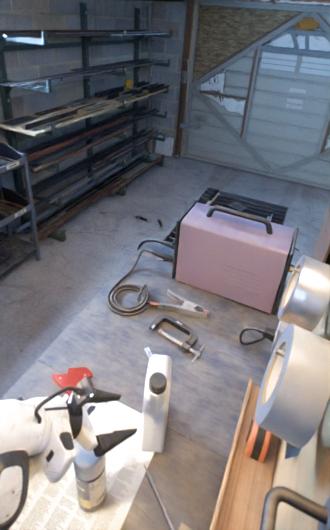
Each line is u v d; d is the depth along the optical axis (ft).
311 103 13.738
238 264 4.144
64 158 9.609
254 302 4.282
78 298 8.259
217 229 4.137
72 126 11.735
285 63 13.472
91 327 3.933
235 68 14.377
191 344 3.759
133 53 14.119
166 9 14.394
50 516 2.452
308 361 1.220
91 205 12.214
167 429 3.023
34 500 2.524
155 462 2.794
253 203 7.638
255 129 15.081
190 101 15.672
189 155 16.834
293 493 1.027
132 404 3.194
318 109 13.723
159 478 2.699
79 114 9.905
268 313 4.315
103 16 11.793
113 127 12.510
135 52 14.079
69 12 10.281
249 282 4.187
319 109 13.708
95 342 3.760
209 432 3.025
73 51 10.858
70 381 3.288
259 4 13.085
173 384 3.395
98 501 2.441
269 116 14.611
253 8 13.204
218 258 4.231
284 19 12.834
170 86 15.716
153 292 4.498
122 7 12.634
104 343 3.757
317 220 12.409
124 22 12.990
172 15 14.381
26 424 1.878
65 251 9.812
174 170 15.500
